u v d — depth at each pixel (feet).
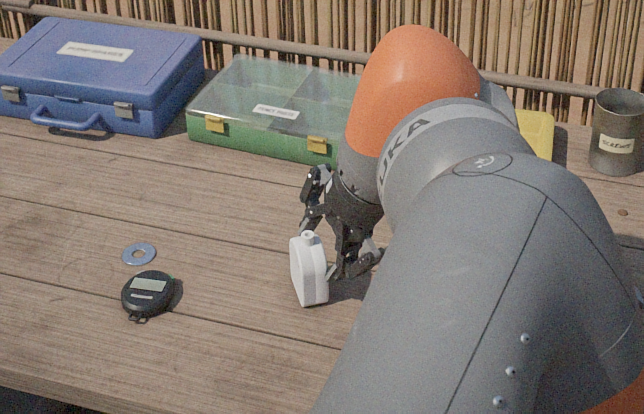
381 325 1.721
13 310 3.936
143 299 3.900
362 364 1.680
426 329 1.670
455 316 1.675
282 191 4.609
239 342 3.771
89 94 4.972
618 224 4.370
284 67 5.338
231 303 3.958
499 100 3.248
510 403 1.616
